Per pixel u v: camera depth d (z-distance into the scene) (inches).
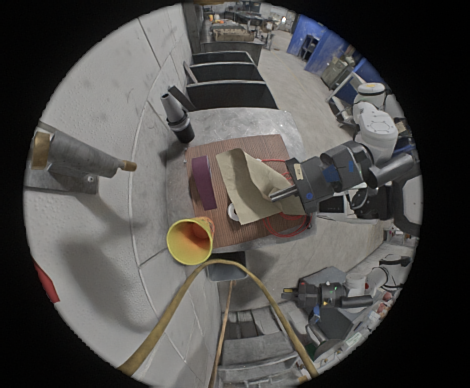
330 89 50.81
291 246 44.18
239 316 37.96
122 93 4.05
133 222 6.36
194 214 11.44
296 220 11.06
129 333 2.55
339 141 48.23
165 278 8.75
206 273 26.59
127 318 3.10
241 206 10.39
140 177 7.52
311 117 49.54
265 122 12.20
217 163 11.64
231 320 35.88
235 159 11.52
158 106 9.19
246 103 23.03
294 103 50.41
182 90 16.37
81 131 2.28
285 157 11.62
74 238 2.14
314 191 6.08
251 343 15.94
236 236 11.05
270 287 42.68
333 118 49.87
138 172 7.26
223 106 23.98
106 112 3.41
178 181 11.72
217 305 34.25
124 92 4.18
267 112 12.34
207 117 12.34
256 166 9.50
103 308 2.16
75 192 2.43
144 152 7.91
